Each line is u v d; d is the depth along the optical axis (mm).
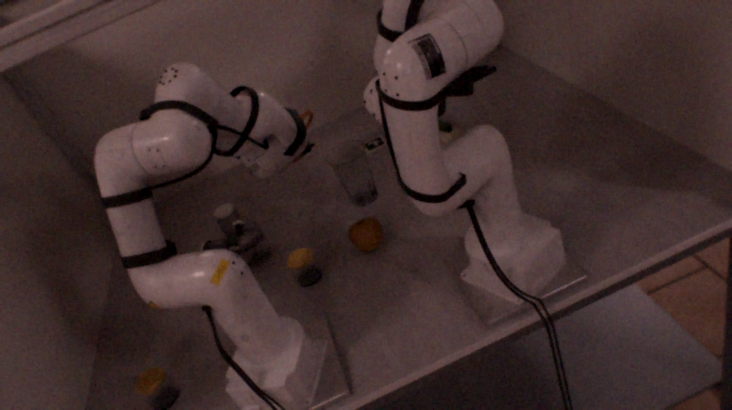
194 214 1518
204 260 777
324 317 1016
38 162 1323
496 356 1484
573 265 912
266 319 836
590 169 1104
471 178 766
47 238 1209
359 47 1585
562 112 1293
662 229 925
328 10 1509
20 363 947
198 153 749
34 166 1296
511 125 1324
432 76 620
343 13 1524
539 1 1344
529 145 1237
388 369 894
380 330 964
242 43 1492
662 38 988
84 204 1458
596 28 1168
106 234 1504
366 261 1120
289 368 848
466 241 933
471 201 802
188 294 781
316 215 1310
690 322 1620
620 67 1148
